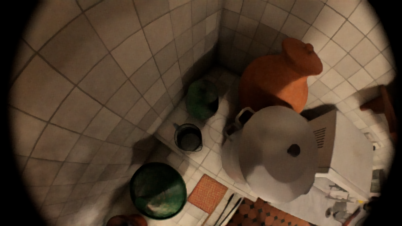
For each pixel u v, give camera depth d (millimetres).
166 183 442
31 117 104
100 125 282
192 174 691
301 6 296
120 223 456
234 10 473
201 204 613
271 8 374
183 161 722
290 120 305
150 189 381
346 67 324
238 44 624
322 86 473
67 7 92
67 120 182
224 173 568
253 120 310
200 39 514
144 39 273
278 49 503
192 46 494
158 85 446
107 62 219
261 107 425
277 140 277
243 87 483
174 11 293
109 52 210
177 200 436
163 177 459
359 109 374
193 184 666
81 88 189
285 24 391
